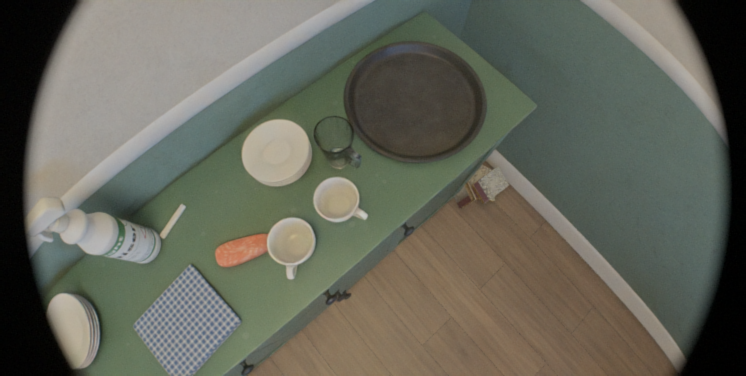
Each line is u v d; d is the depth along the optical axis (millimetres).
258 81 655
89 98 416
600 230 1214
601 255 1302
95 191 546
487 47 1096
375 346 1301
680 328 1095
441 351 1296
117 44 392
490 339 1311
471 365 1277
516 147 1332
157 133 558
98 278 613
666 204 875
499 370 1269
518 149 1330
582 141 1019
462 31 1140
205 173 694
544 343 1302
